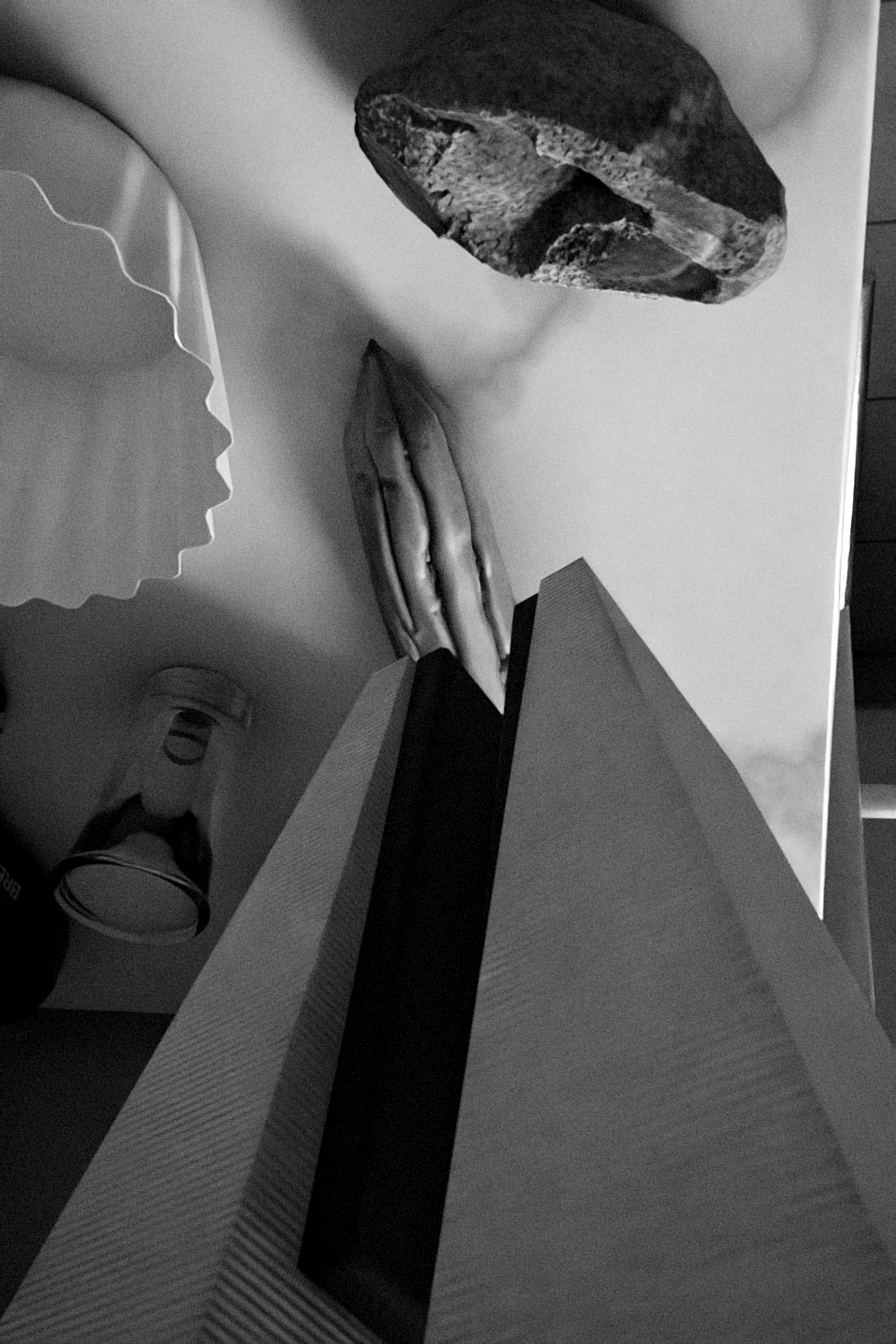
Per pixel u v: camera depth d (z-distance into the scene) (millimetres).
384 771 58
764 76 258
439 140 240
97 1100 633
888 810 713
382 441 302
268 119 279
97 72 277
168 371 325
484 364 317
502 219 261
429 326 311
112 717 446
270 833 487
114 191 254
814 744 405
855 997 51
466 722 63
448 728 61
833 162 269
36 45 274
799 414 315
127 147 279
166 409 321
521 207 257
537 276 268
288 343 321
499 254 265
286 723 435
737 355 305
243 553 377
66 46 274
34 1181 612
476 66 226
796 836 441
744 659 381
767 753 411
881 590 1600
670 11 252
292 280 307
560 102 225
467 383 322
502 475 342
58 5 267
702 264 249
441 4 257
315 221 295
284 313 314
